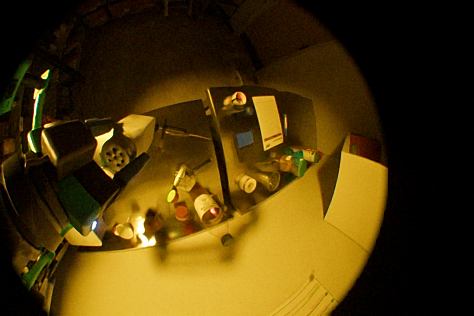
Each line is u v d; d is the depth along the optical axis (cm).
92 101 92.3
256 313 9.8
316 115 61.1
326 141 58.7
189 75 110.1
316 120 63.6
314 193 37.8
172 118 41.8
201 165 48.5
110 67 83.9
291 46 39.0
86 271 26.9
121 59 83.9
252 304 13.1
